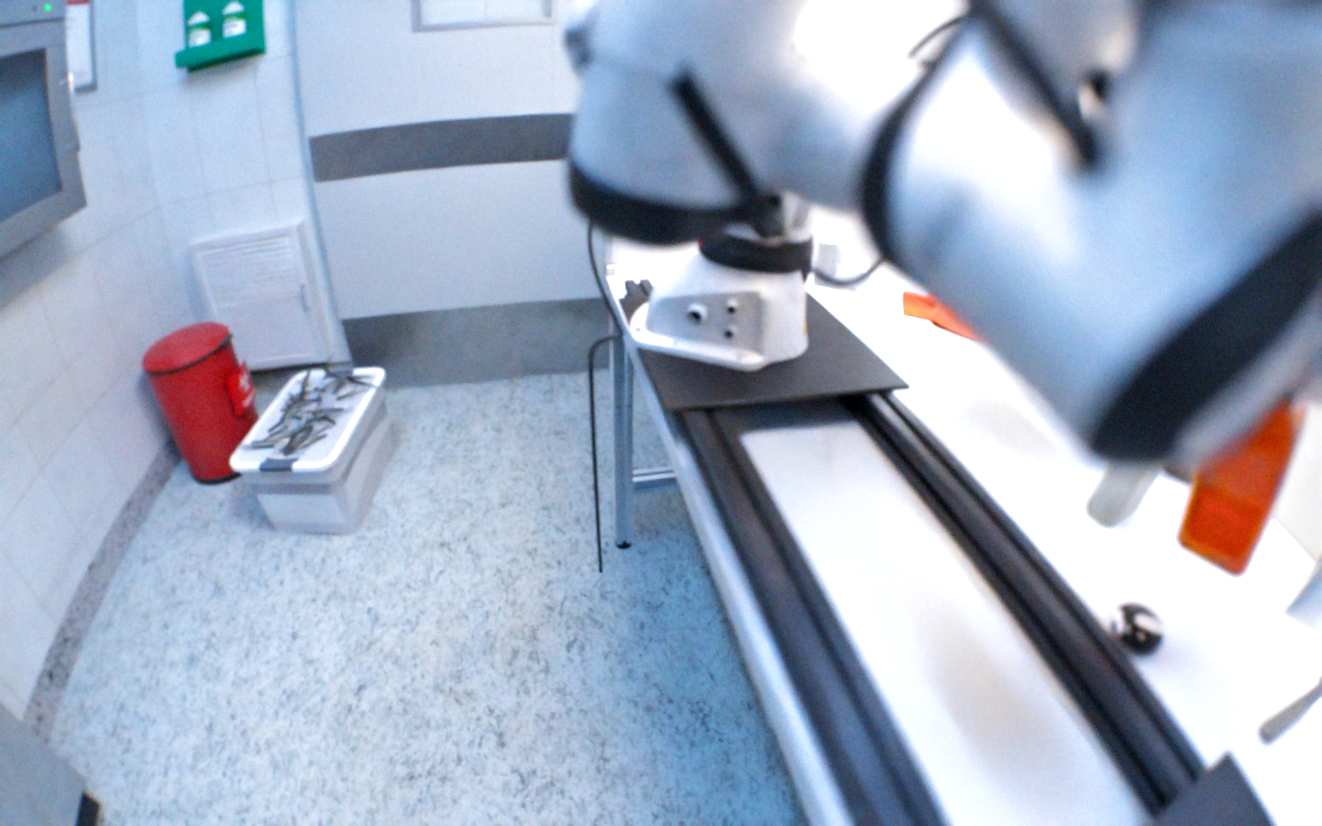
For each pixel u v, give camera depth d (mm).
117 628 980
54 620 823
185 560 1206
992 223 153
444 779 878
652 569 1350
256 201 1518
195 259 1480
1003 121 157
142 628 1003
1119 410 122
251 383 1509
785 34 241
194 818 684
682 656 1149
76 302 1019
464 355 1961
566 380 2063
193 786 738
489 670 1087
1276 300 90
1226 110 82
